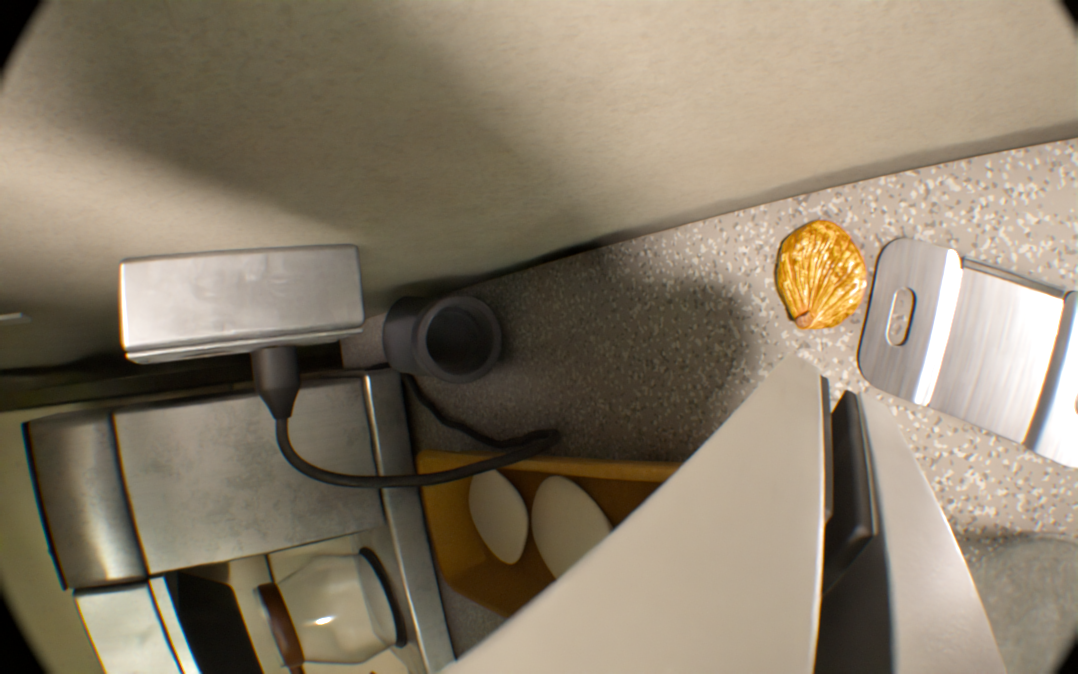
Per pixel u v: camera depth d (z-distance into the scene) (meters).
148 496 0.391
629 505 0.332
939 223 0.179
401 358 0.423
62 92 0.061
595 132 0.152
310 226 0.206
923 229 0.185
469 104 0.121
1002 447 0.161
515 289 0.410
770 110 0.140
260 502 0.466
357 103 0.109
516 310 0.412
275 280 0.224
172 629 0.379
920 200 0.184
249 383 0.717
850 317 0.218
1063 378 0.135
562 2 0.082
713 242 0.273
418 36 0.087
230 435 0.455
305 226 0.205
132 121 0.083
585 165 0.184
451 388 0.503
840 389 0.224
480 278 0.474
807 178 0.225
